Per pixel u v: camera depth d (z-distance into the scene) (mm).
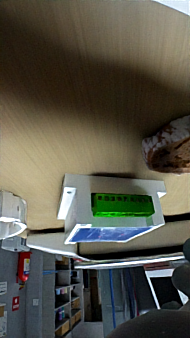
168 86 80
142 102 88
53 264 3084
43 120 93
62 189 159
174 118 98
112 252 271
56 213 231
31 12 51
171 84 79
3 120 91
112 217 147
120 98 85
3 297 2054
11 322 2082
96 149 118
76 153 121
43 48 62
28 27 55
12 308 2173
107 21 56
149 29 59
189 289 98
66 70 71
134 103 88
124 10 53
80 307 4334
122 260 246
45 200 190
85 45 63
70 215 166
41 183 155
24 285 2582
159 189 161
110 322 2259
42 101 83
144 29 59
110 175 151
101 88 79
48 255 3166
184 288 101
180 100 88
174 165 120
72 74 73
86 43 62
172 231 270
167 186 180
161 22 57
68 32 58
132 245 268
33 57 65
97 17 55
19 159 122
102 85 78
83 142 111
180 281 104
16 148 112
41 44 61
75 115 92
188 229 269
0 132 98
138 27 58
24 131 99
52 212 226
